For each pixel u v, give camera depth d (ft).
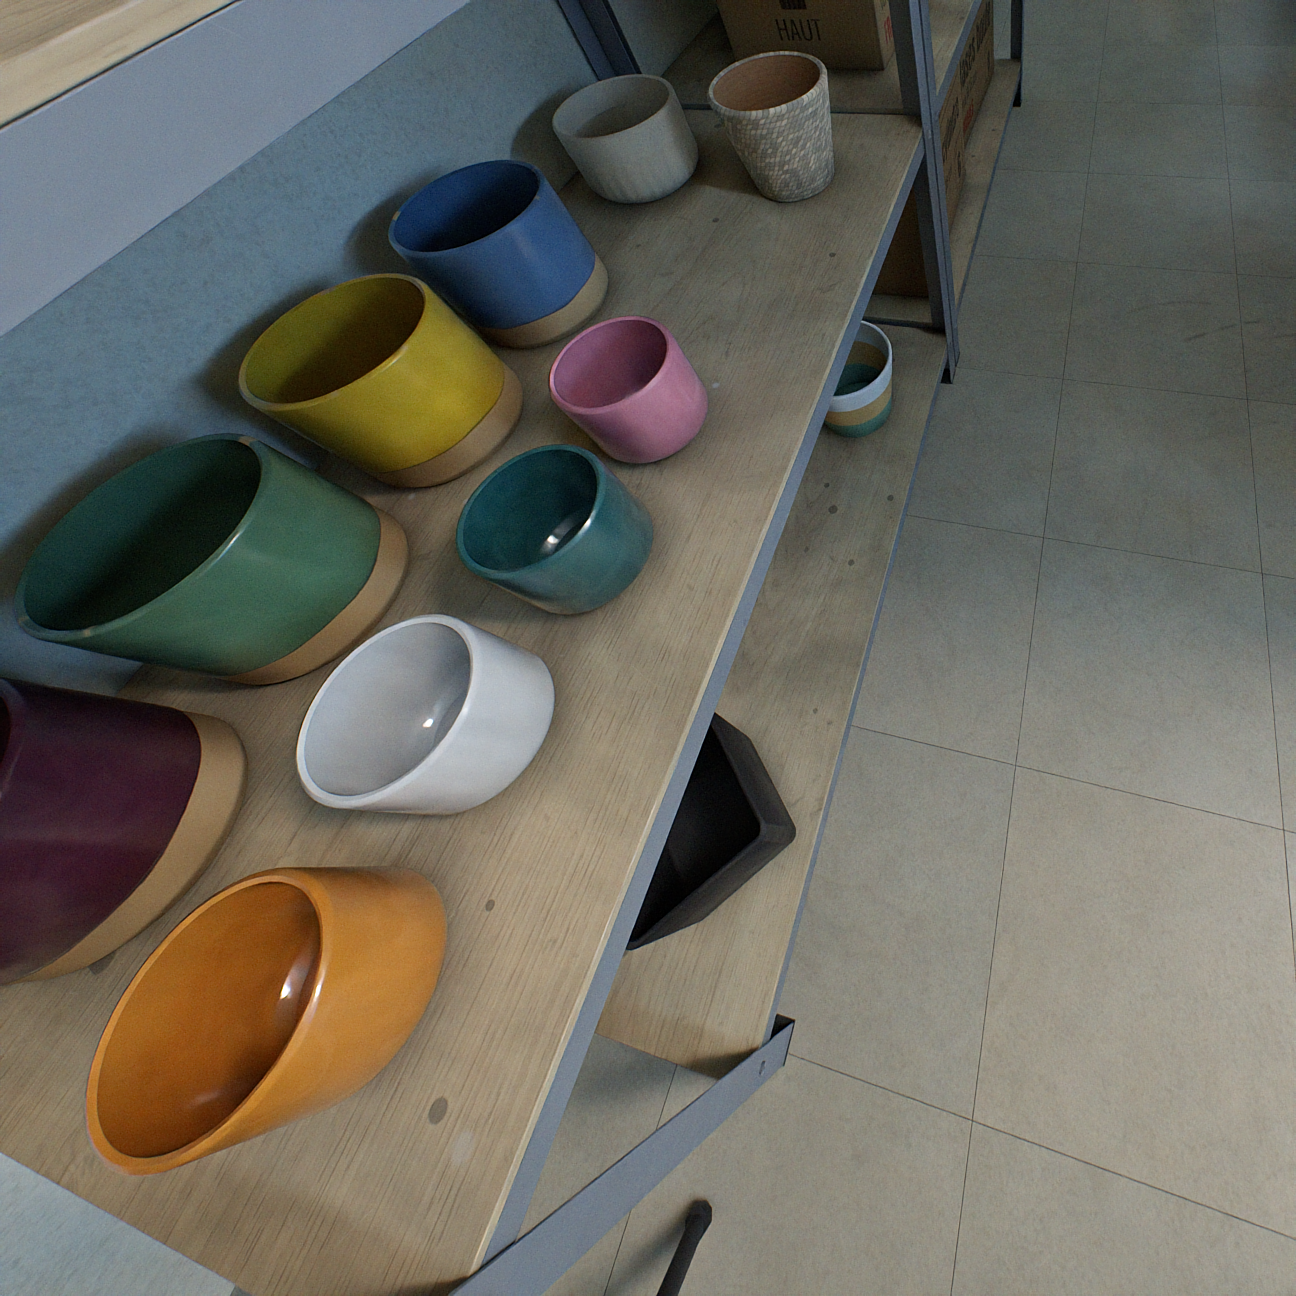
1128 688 2.910
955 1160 2.119
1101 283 4.448
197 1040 1.003
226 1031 1.041
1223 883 2.469
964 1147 2.134
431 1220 0.973
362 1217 0.982
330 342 1.745
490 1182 0.990
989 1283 1.964
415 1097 1.056
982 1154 2.121
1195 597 3.119
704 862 2.333
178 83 0.492
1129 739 2.789
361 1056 0.985
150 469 1.406
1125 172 5.159
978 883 2.547
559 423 1.891
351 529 1.485
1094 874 2.526
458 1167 1.004
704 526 1.636
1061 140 5.514
